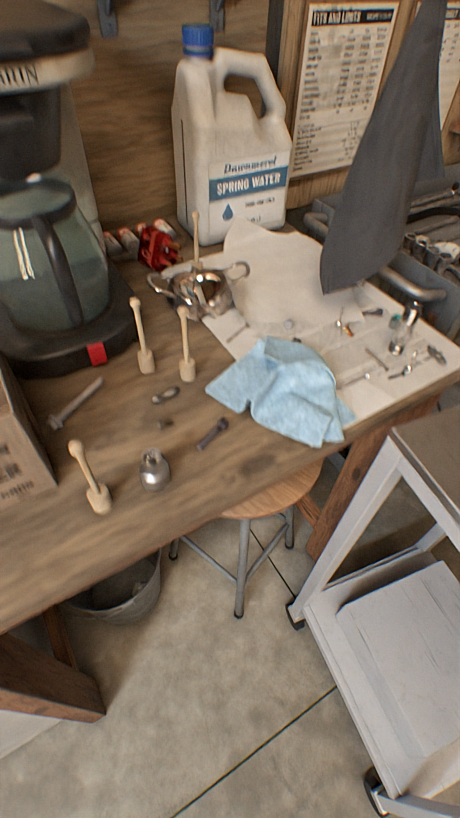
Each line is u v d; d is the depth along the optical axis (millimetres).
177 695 1041
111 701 1028
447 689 801
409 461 460
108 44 596
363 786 938
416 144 465
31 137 371
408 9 792
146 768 947
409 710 777
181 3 608
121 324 537
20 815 886
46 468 397
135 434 474
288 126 829
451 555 1300
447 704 785
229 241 752
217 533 1326
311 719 1017
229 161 654
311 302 649
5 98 335
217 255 734
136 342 577
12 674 562
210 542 1306
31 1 422
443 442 464
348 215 509
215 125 609
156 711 1018
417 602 905
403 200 501
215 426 475
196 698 1038
